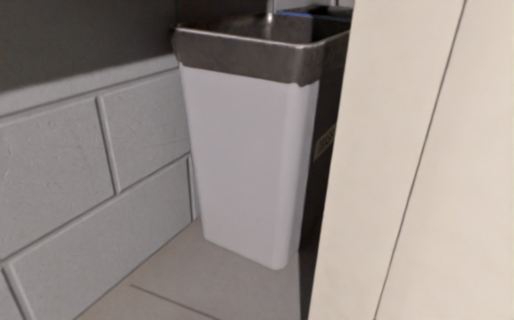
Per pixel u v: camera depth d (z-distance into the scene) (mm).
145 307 687
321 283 492
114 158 635
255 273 778
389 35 310
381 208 372
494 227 284
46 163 524
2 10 424
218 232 821
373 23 318
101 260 673
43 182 528
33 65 472
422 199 327
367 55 332
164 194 788
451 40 272
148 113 680
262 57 548
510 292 289
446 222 315
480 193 285
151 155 718
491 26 246
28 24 453
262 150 642
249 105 610
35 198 523
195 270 777
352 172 389
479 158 278
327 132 750
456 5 262
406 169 335
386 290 395
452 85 277
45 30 474
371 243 397
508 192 269
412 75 304
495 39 246
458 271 320
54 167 537
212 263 798
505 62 246
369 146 361
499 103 256
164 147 747
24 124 482
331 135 789
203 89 645
